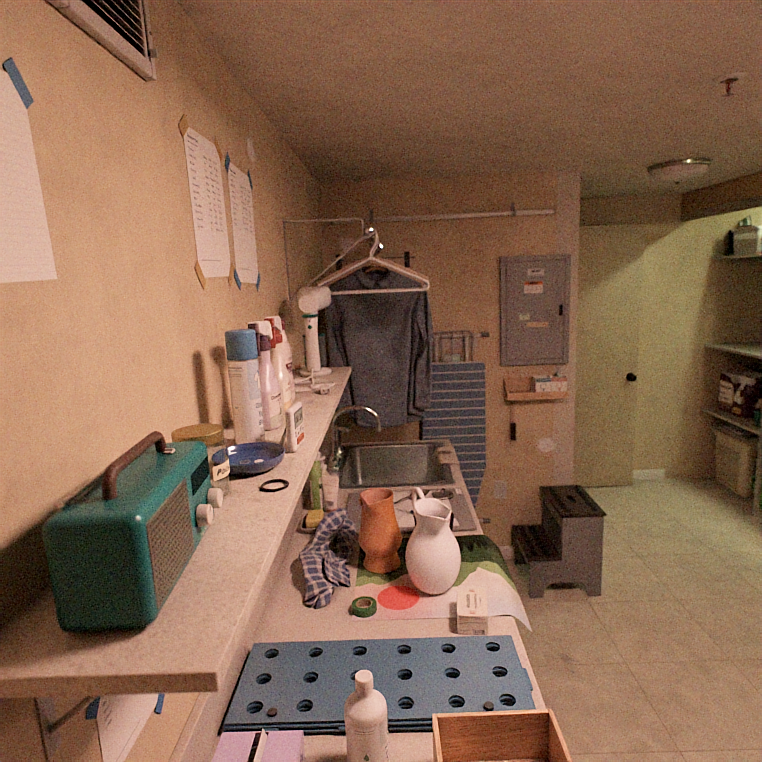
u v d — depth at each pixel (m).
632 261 4.004
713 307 4.197
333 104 1.625
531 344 3.046
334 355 2.559
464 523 1.775
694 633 2.585
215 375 1.127
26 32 0.570
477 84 1.509
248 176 1.455
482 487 3.249
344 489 2.140
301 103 1.603
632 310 4.074
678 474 4.463
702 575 3.062
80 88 0.668
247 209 1.432
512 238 2.968
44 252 0.582
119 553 0.462
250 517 0.710
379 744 0.871
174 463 0.588
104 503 0.487
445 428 3.100
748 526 3.603
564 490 3.119
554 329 3.028
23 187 0.553
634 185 3.533
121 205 0.759
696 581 3.007
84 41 0.681
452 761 0.916
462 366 3.029
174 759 0.835
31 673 0.437
